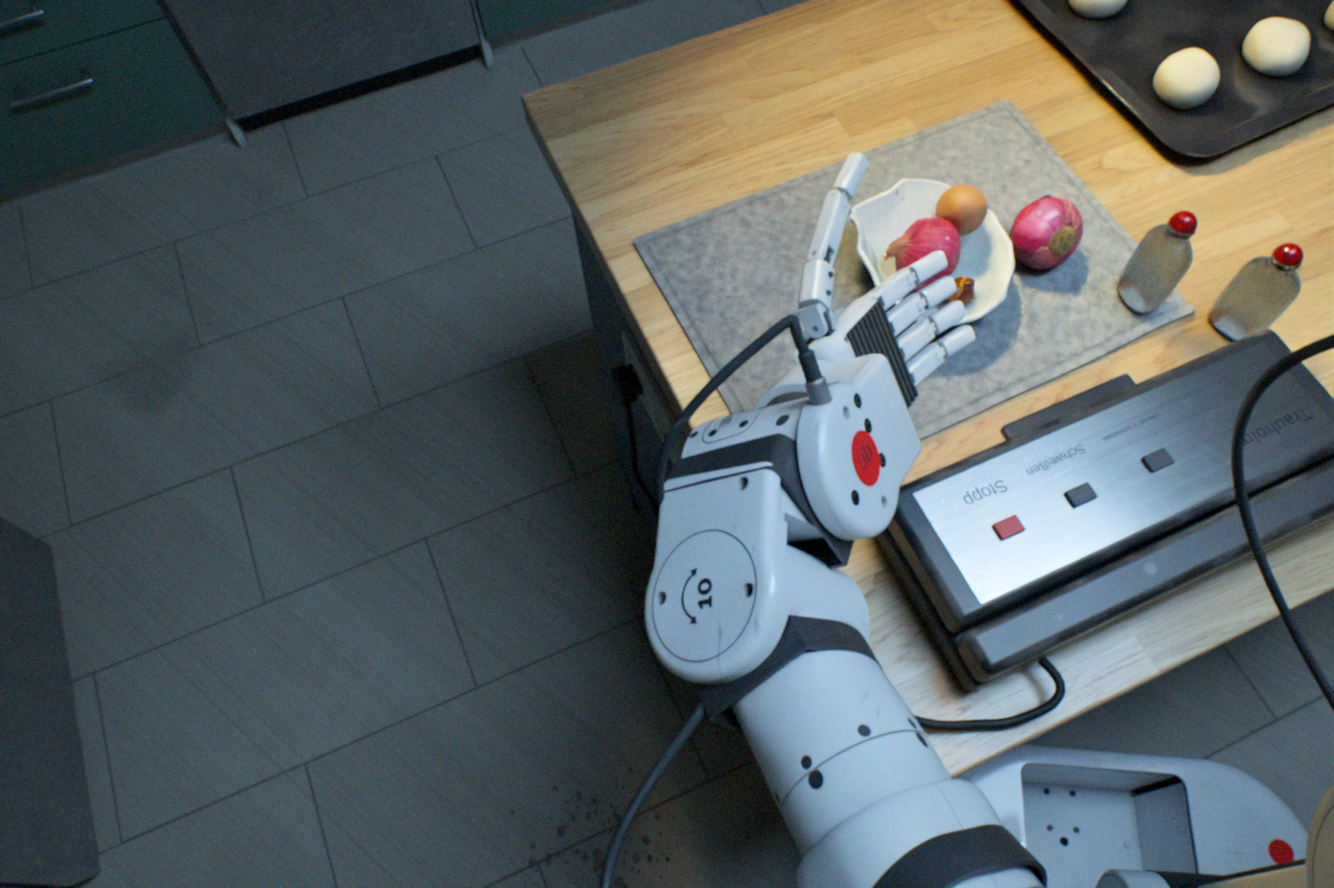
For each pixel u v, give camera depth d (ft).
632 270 2.901
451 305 6.495
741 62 3.307
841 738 1.339
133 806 5.034
